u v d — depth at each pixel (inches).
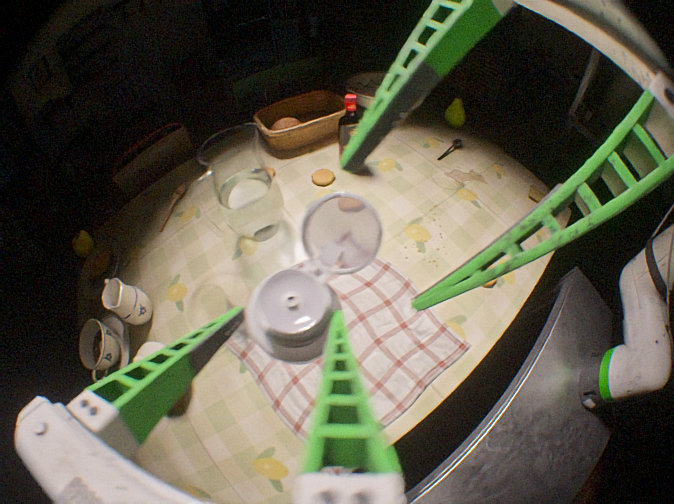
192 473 9.49
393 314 15.14
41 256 55.68
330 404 2.45
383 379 13.16
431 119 26.68
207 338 3.91
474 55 73.83
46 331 39.24
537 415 12.34
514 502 8.39
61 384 31.50
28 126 25.85
